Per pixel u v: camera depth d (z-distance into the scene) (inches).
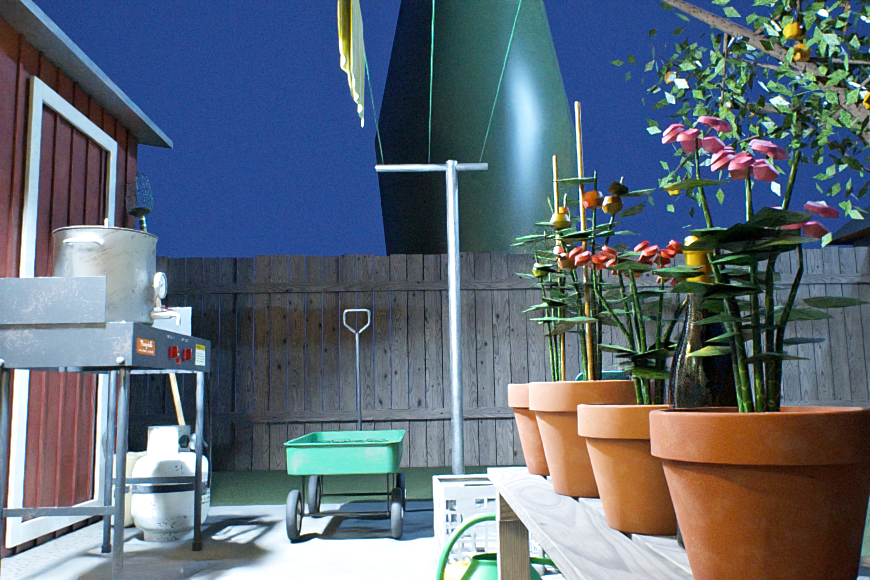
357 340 147.78
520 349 260.64
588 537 32.36
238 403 256.11
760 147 22.76
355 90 84.04
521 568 57.76
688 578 26.08
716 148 26.16
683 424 22.31
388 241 399.63
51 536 125.13
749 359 23.33
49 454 124.92
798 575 21.01
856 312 265.00
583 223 47.64
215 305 260.33
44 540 122.80
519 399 56.25
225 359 258.08
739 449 21.06
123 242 91.77
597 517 37.31
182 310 119.50
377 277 262.91
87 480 138.90
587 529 34.19
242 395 256.48
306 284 259.27
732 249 24.04
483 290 262.98
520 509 41.51
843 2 105.85
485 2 392.39
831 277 263.65
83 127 137.00
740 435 21.08
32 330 86.57
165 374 256.96
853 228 469.65
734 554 21.66
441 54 386.92
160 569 101.61
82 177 138.94
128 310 91.35
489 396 258.28
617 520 33.58
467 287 260.36
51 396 125.92
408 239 387.32
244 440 254.56
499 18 389.91
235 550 113.06
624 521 33.24
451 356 152.95
